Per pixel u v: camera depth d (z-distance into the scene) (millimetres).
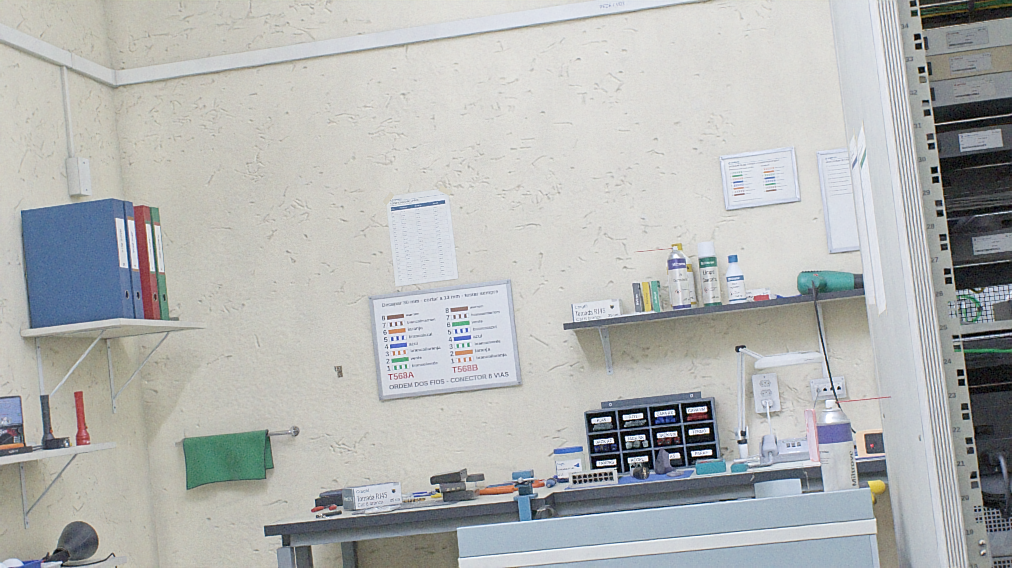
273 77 5367
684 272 4913
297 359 5314
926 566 2362
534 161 5213
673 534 2679
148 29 5445
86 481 4882
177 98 5418
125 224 4664
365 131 5308
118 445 5147
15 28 4773
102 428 5042
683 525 2676
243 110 5379
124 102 5448
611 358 5143
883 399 2893
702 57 5140
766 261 5081
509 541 2722
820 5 5087
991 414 2629
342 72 5329
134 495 5225
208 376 5360
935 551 2173
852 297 4930
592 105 5191
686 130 5139
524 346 5194
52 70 4994
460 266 5238
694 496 4547
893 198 2172
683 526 2676
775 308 5071
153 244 4862
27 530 4471
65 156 5013
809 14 5091
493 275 5220
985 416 2630
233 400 5343
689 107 5140
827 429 2683
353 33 5329
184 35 5423
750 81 5112
